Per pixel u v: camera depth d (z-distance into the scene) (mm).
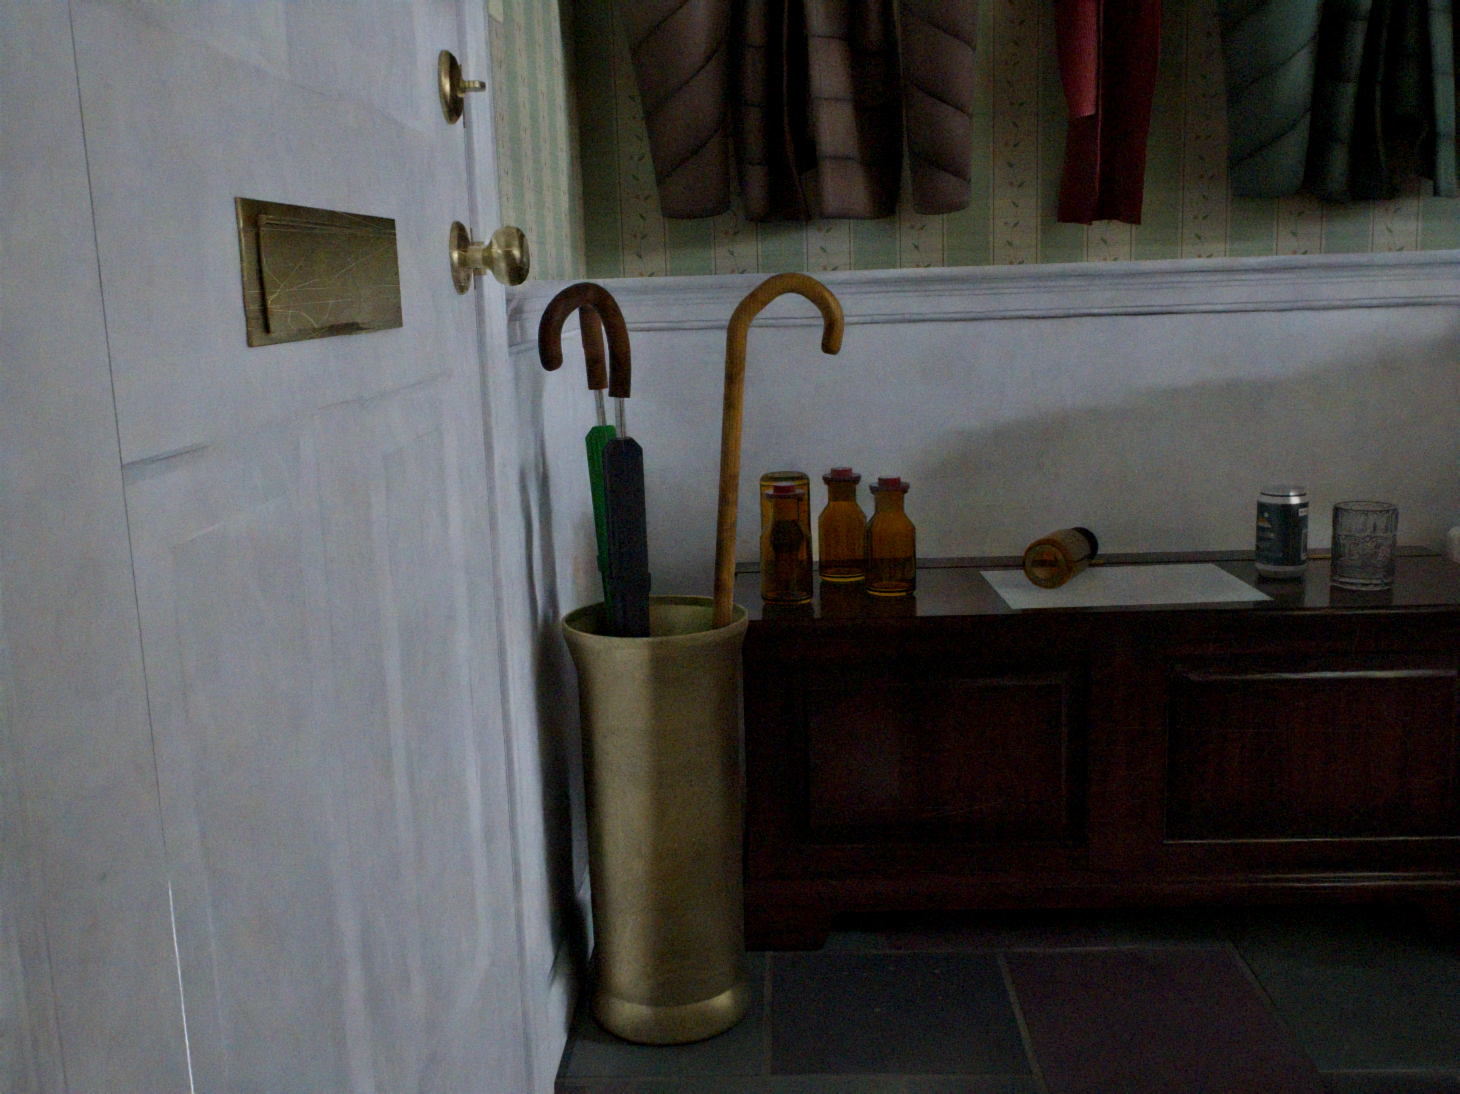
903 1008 1772
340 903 971
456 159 1326
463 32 1351
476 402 1385
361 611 1002
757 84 1963
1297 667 1849
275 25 873
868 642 1858
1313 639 1833
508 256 1294
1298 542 1952
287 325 852
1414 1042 1656
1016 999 1788
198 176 743
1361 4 1899
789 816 1918
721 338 2175
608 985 1728
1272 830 1893
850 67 1979
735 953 1735
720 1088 1611
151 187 688
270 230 829
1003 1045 1680
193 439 728
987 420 2182
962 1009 1765
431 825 1187
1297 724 1857
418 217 1184
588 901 1942
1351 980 1803
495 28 1520
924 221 2130
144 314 677
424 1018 1158
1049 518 2206
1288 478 2179
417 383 1173
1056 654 1851
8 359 558
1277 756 1866
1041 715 1869
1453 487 2171
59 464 595
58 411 595
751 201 2020
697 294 2148
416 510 1165
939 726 1877
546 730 1720
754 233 2143
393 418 1125
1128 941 1927
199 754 732
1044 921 1994
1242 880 1890
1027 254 2133
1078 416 2175
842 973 1866
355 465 997
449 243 1290
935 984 1829
